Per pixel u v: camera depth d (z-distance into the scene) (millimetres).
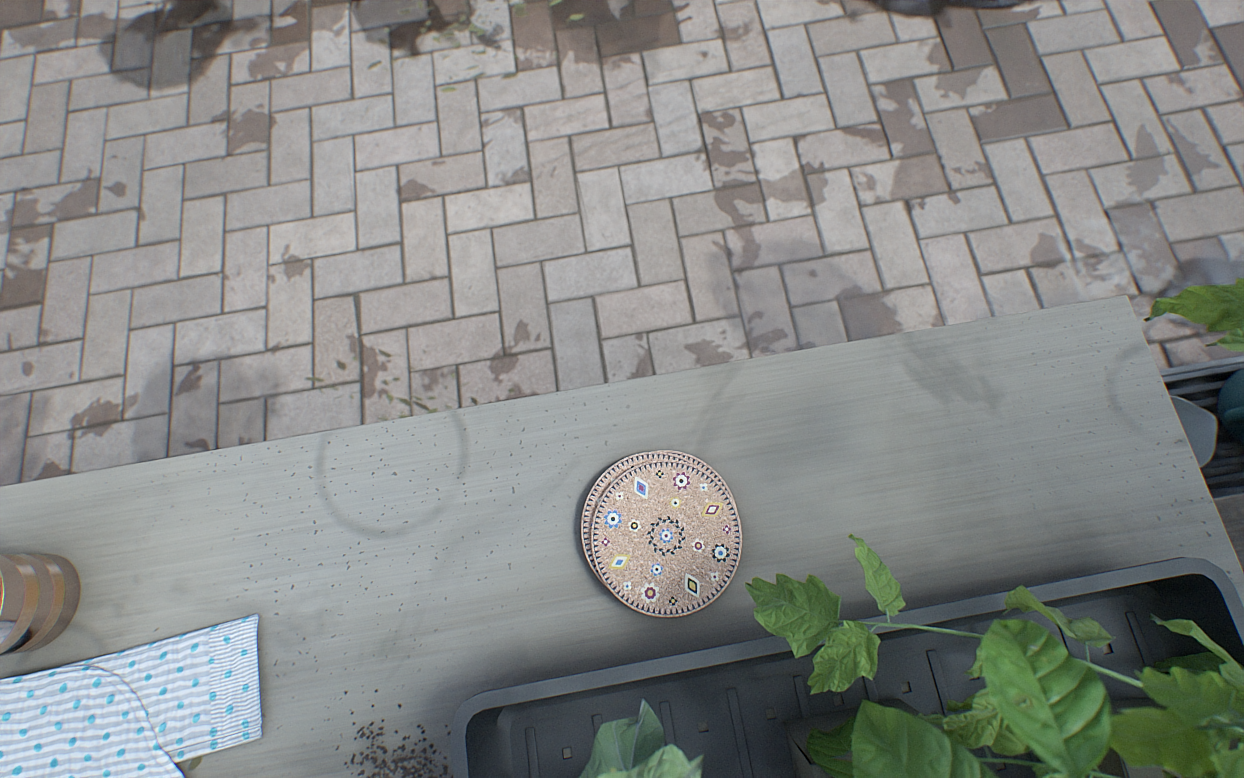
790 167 1465
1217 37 1514
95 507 432
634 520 401
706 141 1494
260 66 1616
